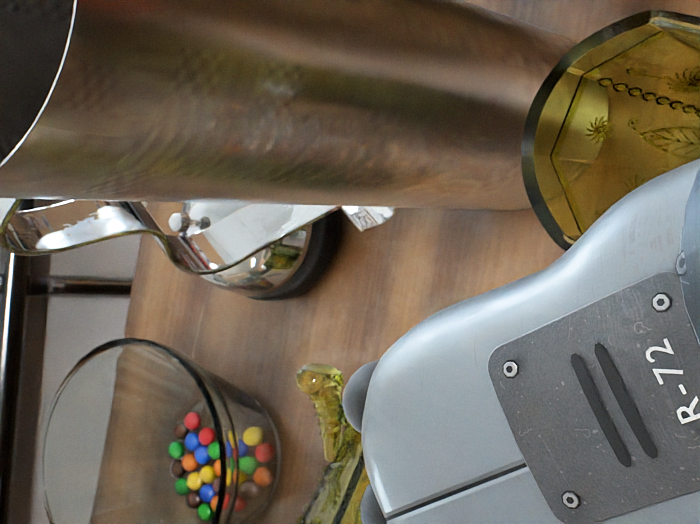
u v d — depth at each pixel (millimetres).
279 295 636
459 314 212
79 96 352
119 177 389
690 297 158
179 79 373
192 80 376
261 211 534
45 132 354
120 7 353
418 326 221
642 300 180
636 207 189
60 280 1181
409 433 211
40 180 374
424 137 460
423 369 210
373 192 473
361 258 622
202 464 663
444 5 479
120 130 369
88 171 379
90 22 346
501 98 485
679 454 177
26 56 459
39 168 366
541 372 192
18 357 1135
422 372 210
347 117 428
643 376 179
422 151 464
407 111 448
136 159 383
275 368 651
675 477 179
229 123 394
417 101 450
